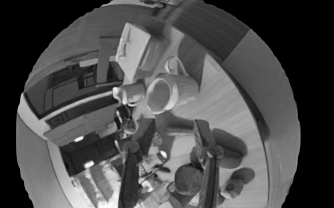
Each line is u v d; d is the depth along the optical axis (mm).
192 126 266
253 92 221
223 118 189
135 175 56
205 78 182
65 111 1489
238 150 182
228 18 214
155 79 178
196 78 198
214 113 202
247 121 147
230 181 197
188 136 291
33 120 863
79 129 1893
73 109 1627
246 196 180
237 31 281
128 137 654
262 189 136
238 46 174
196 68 186
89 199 1645
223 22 302
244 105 142
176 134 289
